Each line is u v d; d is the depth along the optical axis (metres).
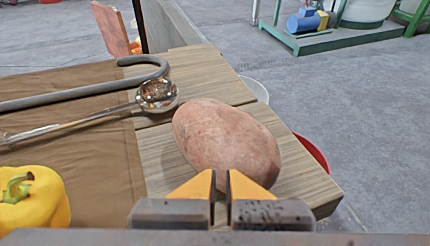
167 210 0.079
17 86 0.308
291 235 0.067
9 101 0.269
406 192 1.055
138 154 0.225
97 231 0.069
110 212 0.183
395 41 2.201
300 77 1.754
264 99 1.005
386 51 2.053
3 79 0.321
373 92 1.608
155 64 0.353
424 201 1.021
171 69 0.342
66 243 0.065
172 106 0.260
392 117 1.420
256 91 1.055
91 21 2.575
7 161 0.219
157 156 0.225
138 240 0.066
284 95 1.590
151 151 0.230
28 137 0.228
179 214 0.077
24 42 2.184
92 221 0.178
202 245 0.064
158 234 0.068
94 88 0.290
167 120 0.263
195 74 0.332
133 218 0.077
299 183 0.204
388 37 2.215
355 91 1.617
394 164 1.167
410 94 1.591
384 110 1.468
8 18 2.633
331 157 1.203
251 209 0.079
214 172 0.130
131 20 2.601
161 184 0.203
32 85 0.310
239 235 0.067
